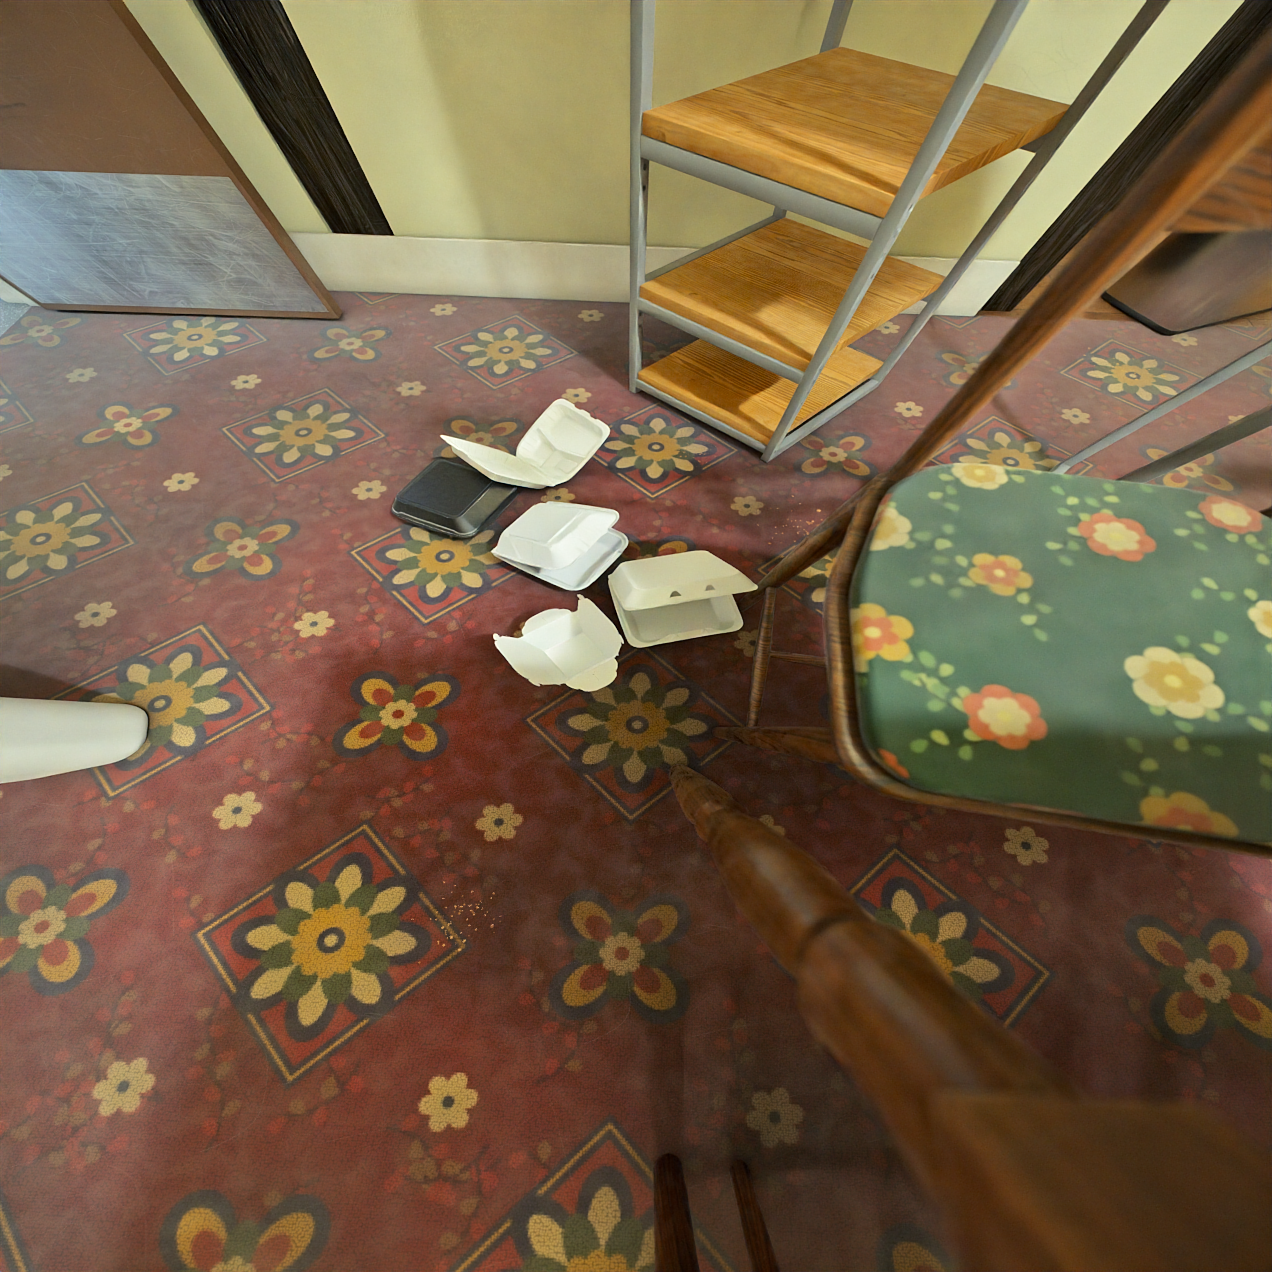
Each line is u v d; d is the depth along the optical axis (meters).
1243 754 0.237
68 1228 0.451
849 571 0.302
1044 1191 0.060
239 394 0.960
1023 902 0.584
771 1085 0.505
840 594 0.294
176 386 0.967
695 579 0.571
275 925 0.561
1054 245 0.969
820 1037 0.127
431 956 0.550
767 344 0.678
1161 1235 0.055
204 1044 0.512
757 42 0.683
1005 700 0.248
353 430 0.920
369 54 0.714
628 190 0.883
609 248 0.988
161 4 0.671
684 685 0.701
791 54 0.694
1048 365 1.040
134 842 0.598
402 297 1.113
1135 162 0.823
